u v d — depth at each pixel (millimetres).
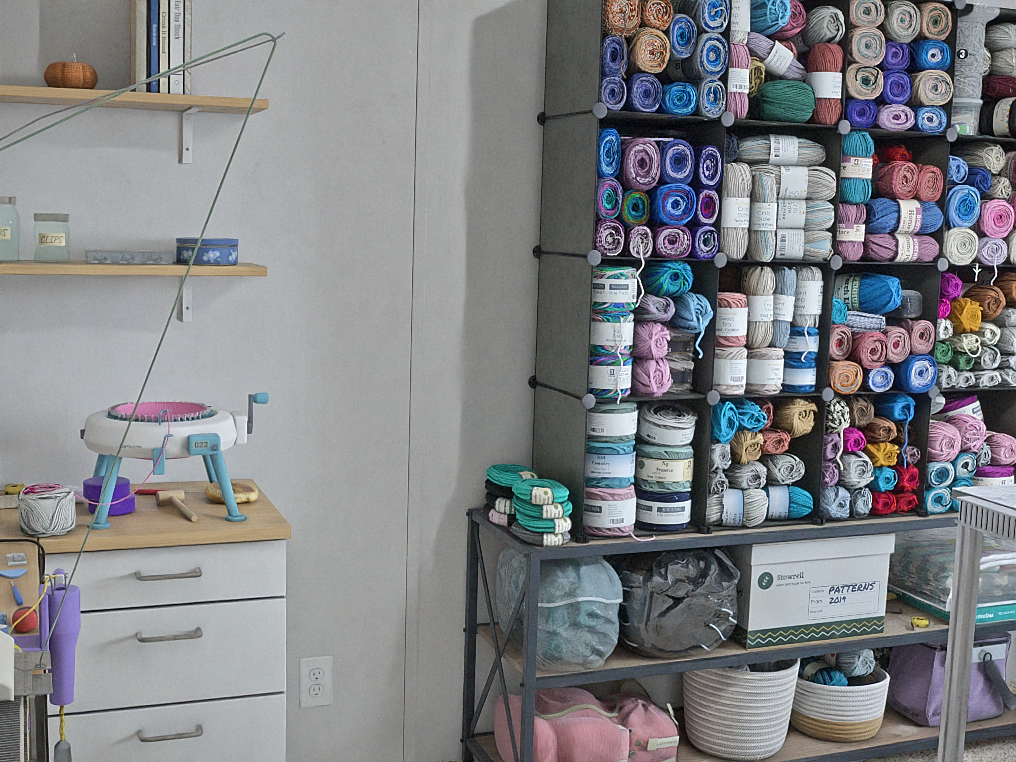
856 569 2971
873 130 2871
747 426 2829
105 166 2613
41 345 2614
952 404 3151
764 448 2873
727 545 2949
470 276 2937
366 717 2990
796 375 2875
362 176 2813
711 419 2809
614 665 2773
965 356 3025
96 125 2596
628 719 2861
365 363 2873
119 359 2675
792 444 3026
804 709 3095
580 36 2670
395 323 2886
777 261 2800
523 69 2917
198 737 2397
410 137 2841
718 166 2713
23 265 2405
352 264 2832
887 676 3132
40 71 2542
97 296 2642
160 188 2659
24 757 1261
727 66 2692
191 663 2373
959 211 2959
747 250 2797
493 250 2949
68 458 2664
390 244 2857
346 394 2867
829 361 2922
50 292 2606
